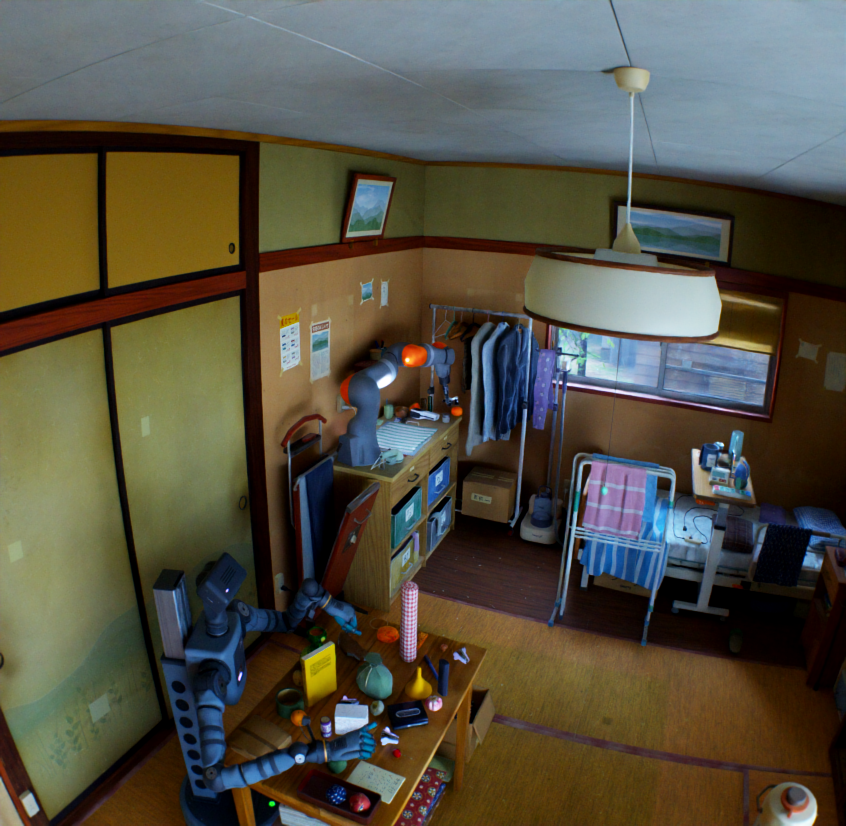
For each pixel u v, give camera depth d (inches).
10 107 52.67
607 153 119.16
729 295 155.08
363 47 47.20
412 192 174.43
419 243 181.85
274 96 69.34
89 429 83.87
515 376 174.21
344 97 71.86
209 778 59.12
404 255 175.31
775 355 153.54
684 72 44.95
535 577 159.93
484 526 185.88
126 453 90.01
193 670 70.75
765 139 68.44
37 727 75.57
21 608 73.40
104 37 36.48
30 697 74.58
